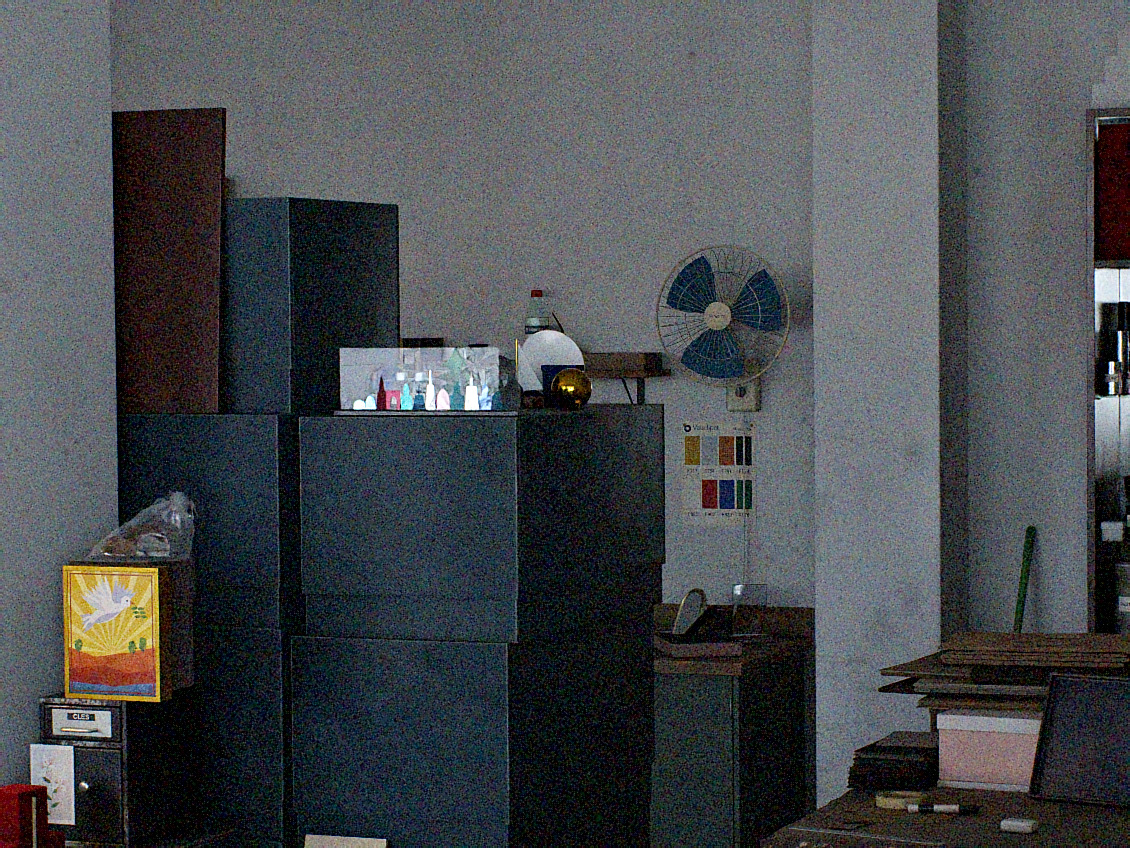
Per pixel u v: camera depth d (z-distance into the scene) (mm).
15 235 3674
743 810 8244
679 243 8908
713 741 8235
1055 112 8131
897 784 5980
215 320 3895
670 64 8894
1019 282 8189
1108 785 5757
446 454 3690
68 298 3792
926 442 7979
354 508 3742
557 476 3780
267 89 9407
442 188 9194
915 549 8004
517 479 3657
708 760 8243
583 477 3864
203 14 9482
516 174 9098
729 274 8853
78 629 3619
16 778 3683
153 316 3930
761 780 8395
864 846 5364
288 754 3889
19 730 3689
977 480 8258
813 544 8790
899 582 8024
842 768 8108
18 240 3680
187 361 3910
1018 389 8203
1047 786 5827
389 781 3735
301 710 3777
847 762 8102
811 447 8780
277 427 3857
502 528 3665
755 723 8341
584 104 9004
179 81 9525
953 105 8081
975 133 8217
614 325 8998
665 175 8915
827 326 8070
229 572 3892
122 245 3951
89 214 3839
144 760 3634
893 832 5483
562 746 3842
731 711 8207
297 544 3911
